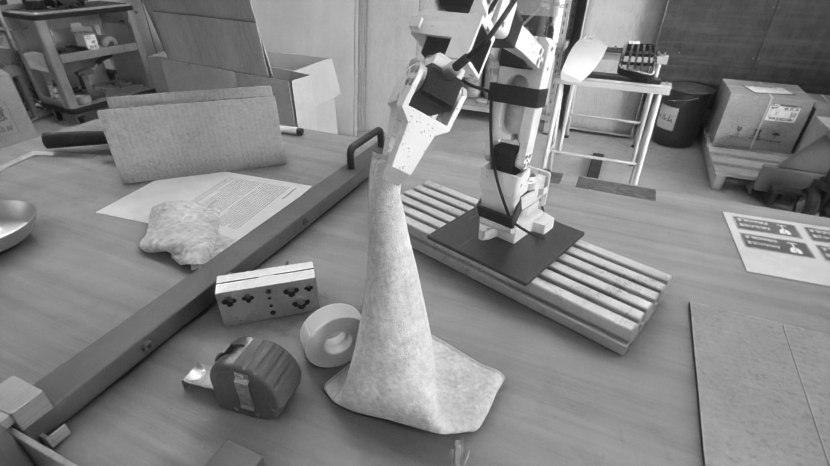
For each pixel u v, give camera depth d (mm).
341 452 417
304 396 468
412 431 435
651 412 455
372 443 425
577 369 500
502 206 574
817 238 722
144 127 829
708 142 2978
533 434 433
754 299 600
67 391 429
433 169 937
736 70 3085
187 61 2620
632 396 471
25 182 875
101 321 558
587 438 430
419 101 357
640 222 764
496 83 522
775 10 2855
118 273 639
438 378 479
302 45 3225
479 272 619
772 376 487
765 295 607
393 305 388
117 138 824
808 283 629
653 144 3248
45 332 542
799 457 411
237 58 2400
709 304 591
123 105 874
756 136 2837
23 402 389
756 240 716
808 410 452
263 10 3247
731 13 2947
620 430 438
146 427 437
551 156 2698
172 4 2434
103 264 656
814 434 430
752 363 502
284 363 429
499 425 441
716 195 2595
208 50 2479
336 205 807
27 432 400
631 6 3102
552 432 435
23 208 728
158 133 842
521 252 606
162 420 444
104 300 591
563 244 622
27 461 388
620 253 687
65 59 3230
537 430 437
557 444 425
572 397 469
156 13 2531
